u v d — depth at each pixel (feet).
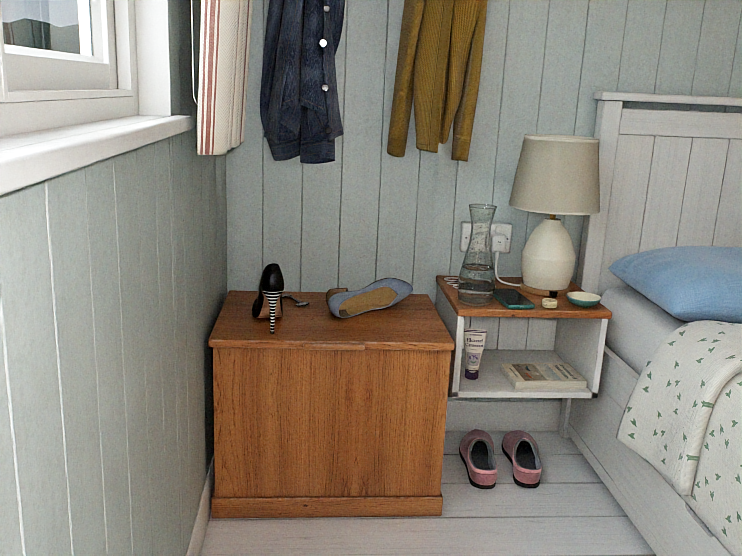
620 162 6.513
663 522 5.140
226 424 5.411
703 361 4.634
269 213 6.525
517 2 6.231
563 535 5.579
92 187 2.533
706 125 6.471
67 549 2.353
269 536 5.398
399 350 5.374
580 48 6.376
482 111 6.448
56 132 2.404
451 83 5.911
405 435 5.561
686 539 4.824
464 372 6.404
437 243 6.730
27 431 1.992
